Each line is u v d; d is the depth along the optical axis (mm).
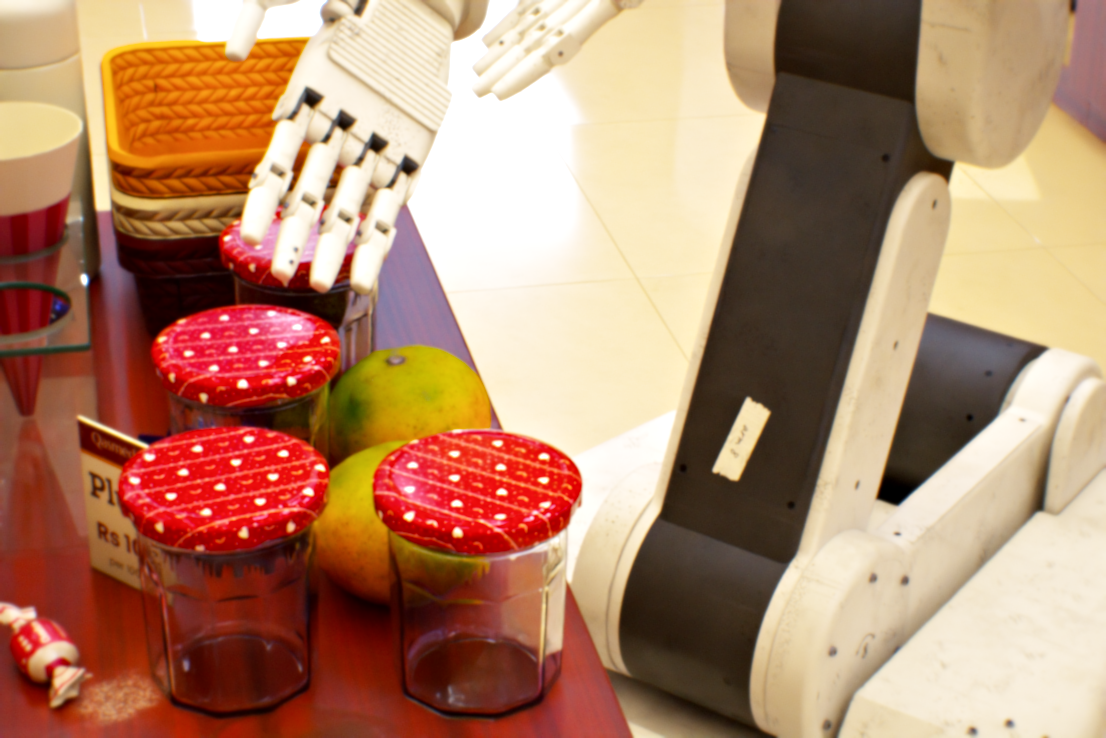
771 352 1455
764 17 1449
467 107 3609
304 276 1044
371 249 1019
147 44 1288
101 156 3379
